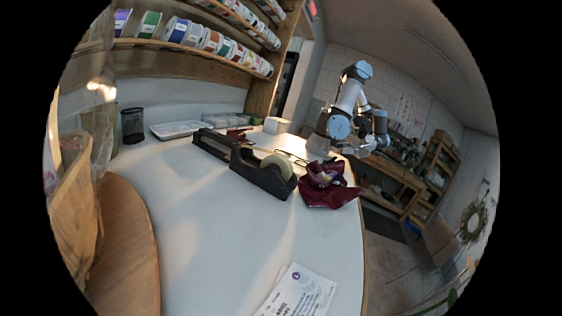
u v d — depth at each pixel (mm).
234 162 287
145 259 70
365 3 490
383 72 1638
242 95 779
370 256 1036
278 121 645
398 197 2193
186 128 447
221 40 310
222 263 124
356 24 986
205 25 306
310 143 612
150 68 250
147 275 58
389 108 1840
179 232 137
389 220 1679
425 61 674
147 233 93
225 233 163
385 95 1795
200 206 188
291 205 251
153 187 179
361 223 245
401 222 1684
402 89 1558
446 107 1013
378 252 1084
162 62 275
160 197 170
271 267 136
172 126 429
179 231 139
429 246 747
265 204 236
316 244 181
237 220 188
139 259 66
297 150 561
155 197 165
